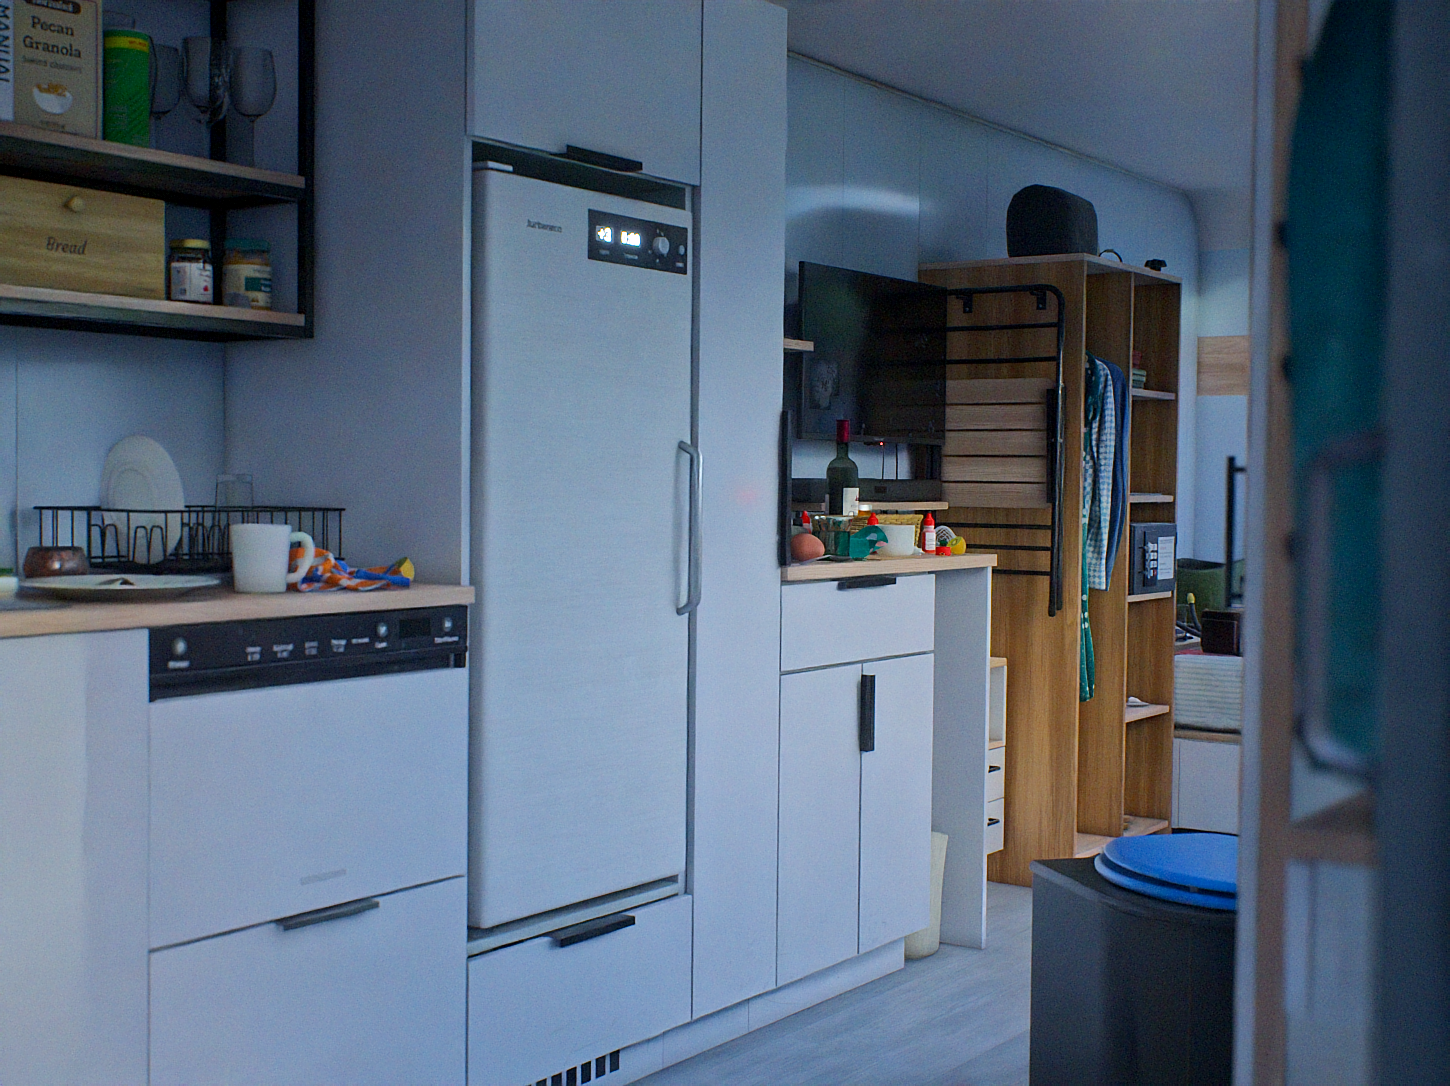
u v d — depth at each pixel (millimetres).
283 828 2599
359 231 3019
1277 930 1826
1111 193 6248
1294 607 1079
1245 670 1843
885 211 5035
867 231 4961
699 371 3374
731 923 3509
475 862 2942
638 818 3251
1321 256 1077
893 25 4342
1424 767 739
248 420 3183
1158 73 4822
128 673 2380
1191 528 6931
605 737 3169
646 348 3230
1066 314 4933
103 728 2351
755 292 3512
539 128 2996
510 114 2939
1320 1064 1807
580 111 3078
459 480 2905
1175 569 5462
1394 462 743
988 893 4958
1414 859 742
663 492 3282
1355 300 1051
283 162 3118
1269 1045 1833
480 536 2920
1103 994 2892
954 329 5069
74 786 2319
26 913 2269
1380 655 748
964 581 4364
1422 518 737
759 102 3505
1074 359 4923
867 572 3853
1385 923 749
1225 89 5010
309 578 2796
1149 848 3036
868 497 4695
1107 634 5233
